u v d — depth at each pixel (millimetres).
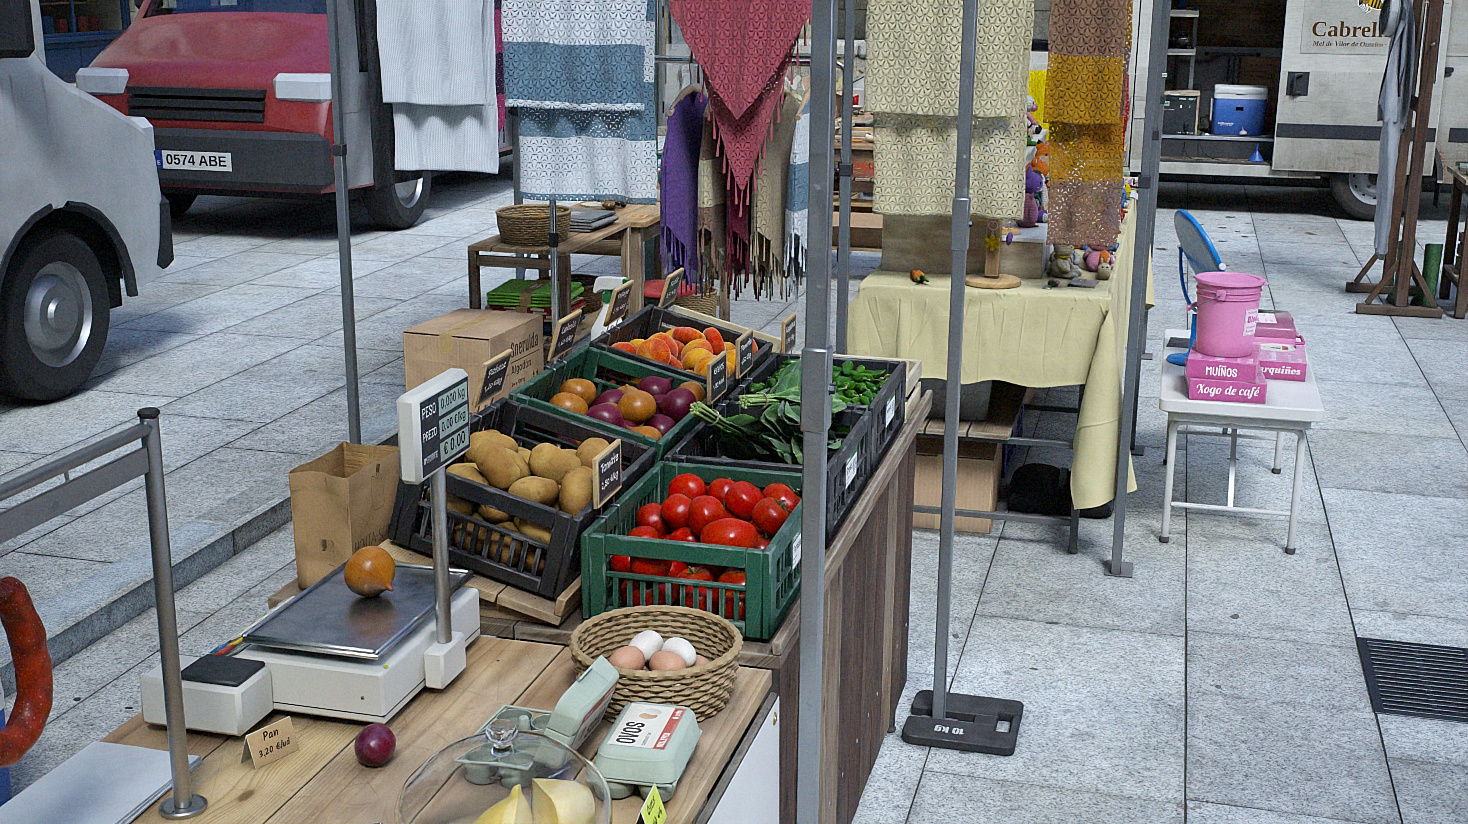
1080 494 5027
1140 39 12172
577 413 2945
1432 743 3990
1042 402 7059
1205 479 6018
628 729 2051
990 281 5063
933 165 4933
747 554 2449
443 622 2294
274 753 2115
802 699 2407
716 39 4923
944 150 4910
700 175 5212
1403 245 8746
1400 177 9251
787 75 16174
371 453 2778
